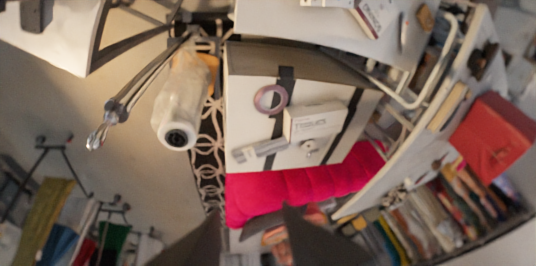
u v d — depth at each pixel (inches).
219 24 34.29
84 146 49.96
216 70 40.52
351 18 10.51
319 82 21.15
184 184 75.71
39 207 30.46
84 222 47.00
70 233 35.98
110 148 53.36
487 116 10.04
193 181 74.89
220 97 47.95
